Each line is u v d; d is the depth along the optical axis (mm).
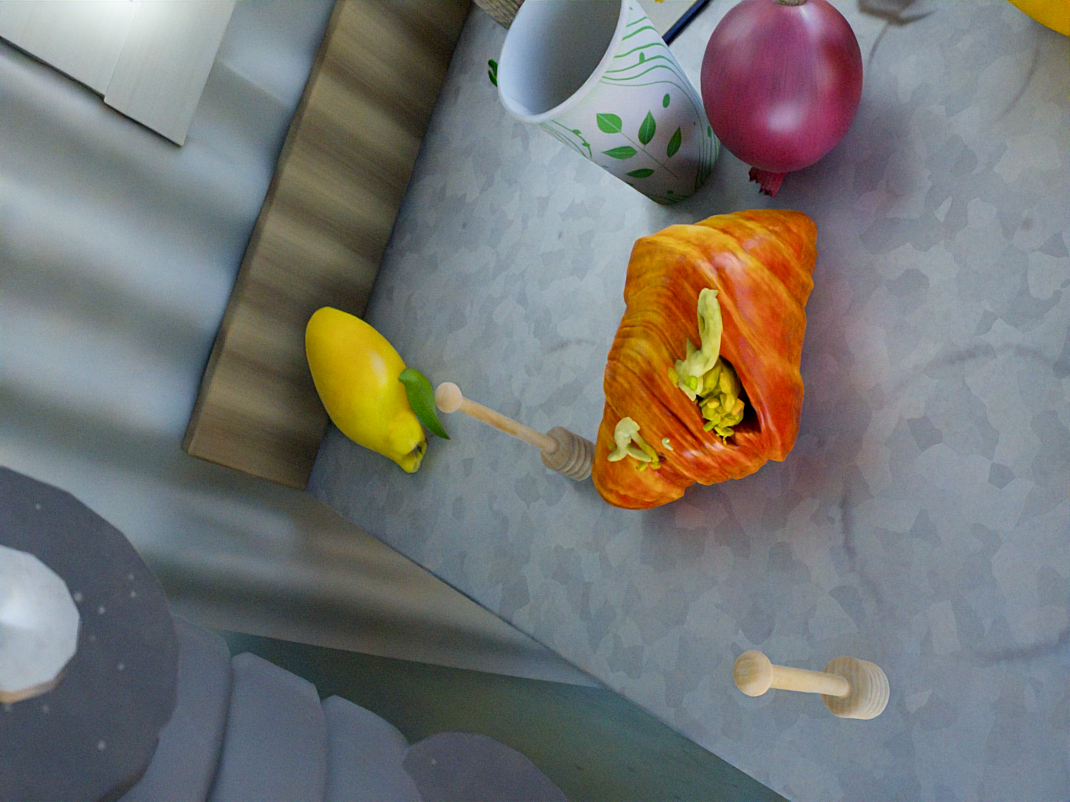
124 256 545
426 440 541
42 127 496
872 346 364
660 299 357
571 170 526
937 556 323
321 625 720
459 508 516
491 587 482
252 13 584
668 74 402
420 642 801
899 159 376
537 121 387
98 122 513
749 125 366
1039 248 324
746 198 430
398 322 609
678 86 410
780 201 415
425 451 552
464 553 503
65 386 530
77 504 54
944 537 323
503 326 531
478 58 628
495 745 65
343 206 611
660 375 358
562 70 441
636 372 370
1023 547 302
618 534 431
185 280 578
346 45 588
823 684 289
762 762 349
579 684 983
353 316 572
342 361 538
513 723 711
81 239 524
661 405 360
